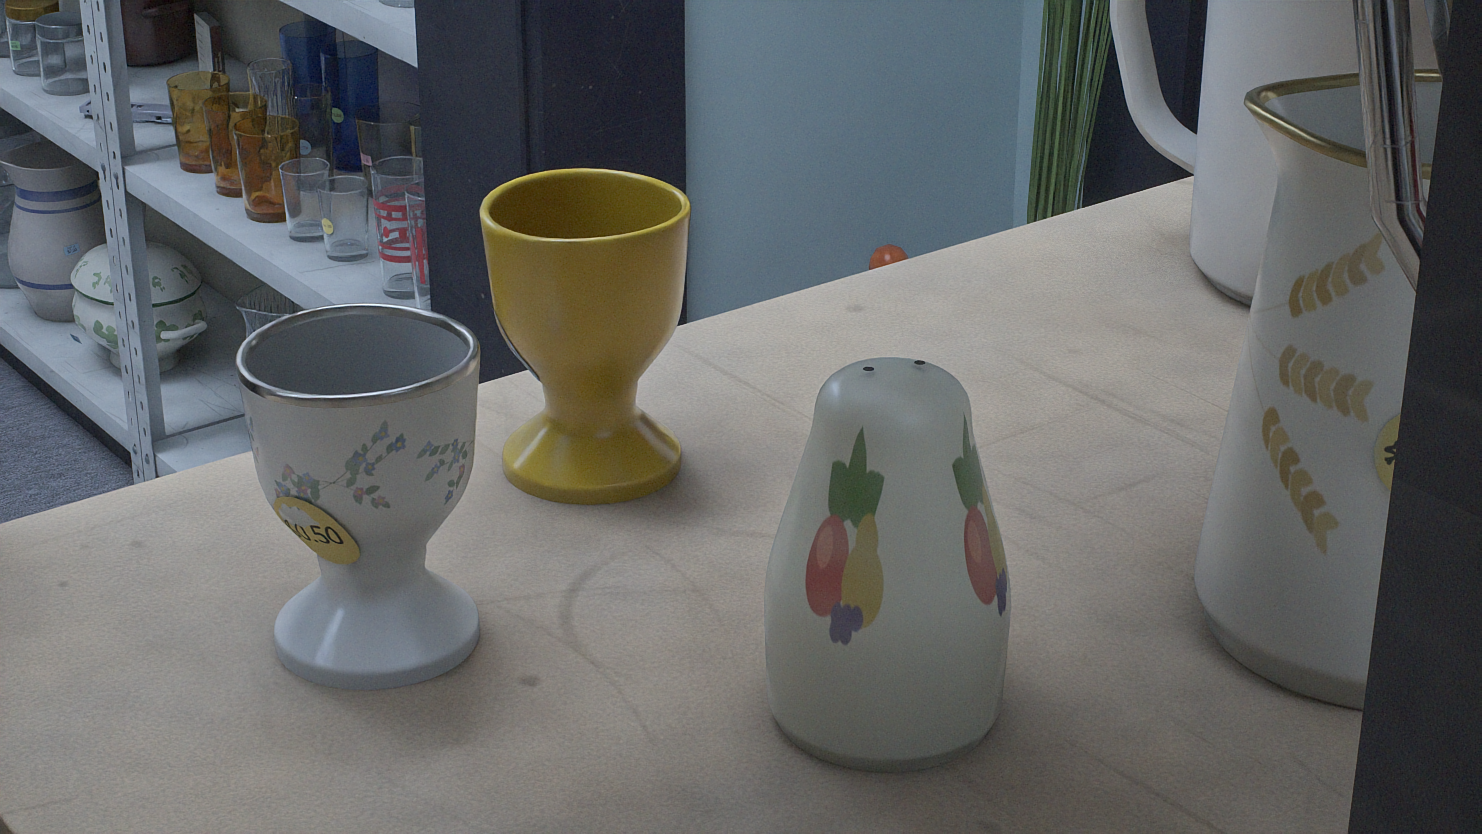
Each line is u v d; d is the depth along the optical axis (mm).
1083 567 551
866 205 2224
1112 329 668
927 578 462
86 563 551
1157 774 478
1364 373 475
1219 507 513
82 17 3144
